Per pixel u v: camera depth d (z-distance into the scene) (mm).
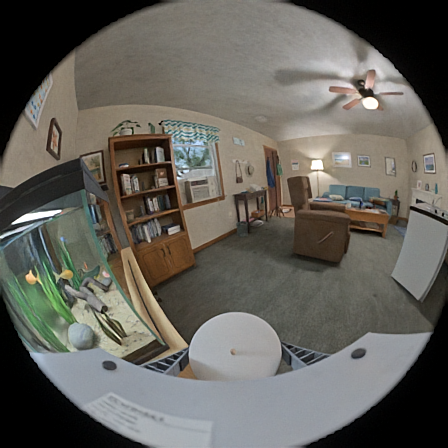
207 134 1936
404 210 1514
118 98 788
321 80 737
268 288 1212
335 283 1008
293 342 630
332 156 2882
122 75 480
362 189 2383
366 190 2288
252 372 55
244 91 1287
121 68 383
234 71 859
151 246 1299
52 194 69
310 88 986
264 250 1945
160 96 1099
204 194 2100
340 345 452
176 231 1576
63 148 437
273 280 1307
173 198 1592
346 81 531
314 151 3236
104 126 895
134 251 1165
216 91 1253
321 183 3456
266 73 865
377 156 1814
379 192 1997
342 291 883
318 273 1225
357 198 2355
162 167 1457
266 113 1985
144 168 1243
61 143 382
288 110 1780
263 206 3297
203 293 1273
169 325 284
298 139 3430
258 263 1657
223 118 2154
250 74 910
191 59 597
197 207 2114
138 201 1431
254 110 1878
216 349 75
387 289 592
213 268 1693
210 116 1967
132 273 502
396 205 1583
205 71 822
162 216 1695
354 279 942
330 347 478
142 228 1330
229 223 2710
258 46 444
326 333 593
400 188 1492
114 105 868
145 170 1352
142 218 1282
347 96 821
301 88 1044
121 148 1107
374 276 830
